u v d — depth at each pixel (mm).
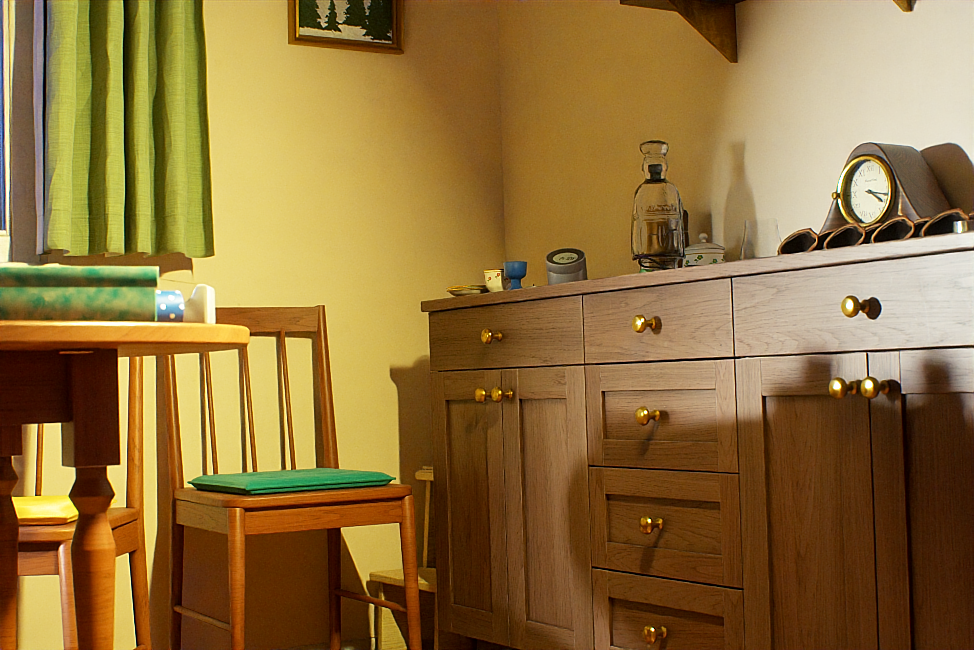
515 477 2955
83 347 1726
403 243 3674
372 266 3626
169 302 1802
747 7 3037
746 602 2378
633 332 2626
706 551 2473
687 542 2515
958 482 2021
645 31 3326
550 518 2866
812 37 2879
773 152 2976
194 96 3324
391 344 3643
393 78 3682
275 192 3502
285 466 3481
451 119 3764
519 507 2944
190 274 3382
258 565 3433
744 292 2377
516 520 2953
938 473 2051
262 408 3458
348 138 3609
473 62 3806
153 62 3263
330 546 3430
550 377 2848
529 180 3731
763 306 2340
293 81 3540
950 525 2033
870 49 2751
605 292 2696
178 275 3367
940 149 2612
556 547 2849
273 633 3444
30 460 3173
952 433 2030
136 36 3151
